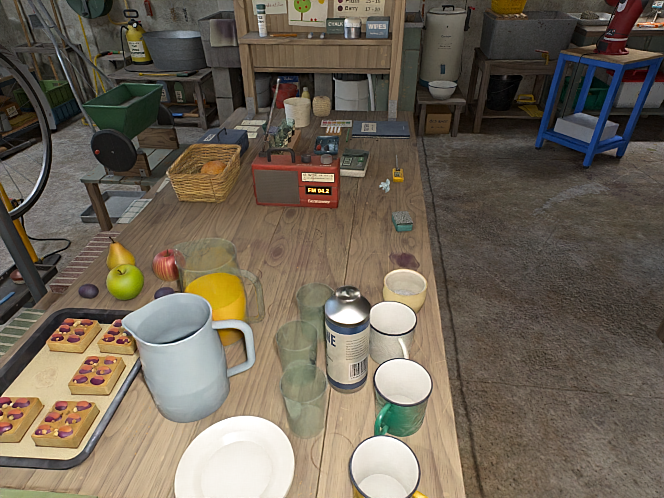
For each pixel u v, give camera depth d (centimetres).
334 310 63.5
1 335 122.0
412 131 171.6
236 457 61.9
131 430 66.7
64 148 362.5
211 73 395.5
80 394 71.4
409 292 89.9
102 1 391.1
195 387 63.5
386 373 67.5
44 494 49.7
